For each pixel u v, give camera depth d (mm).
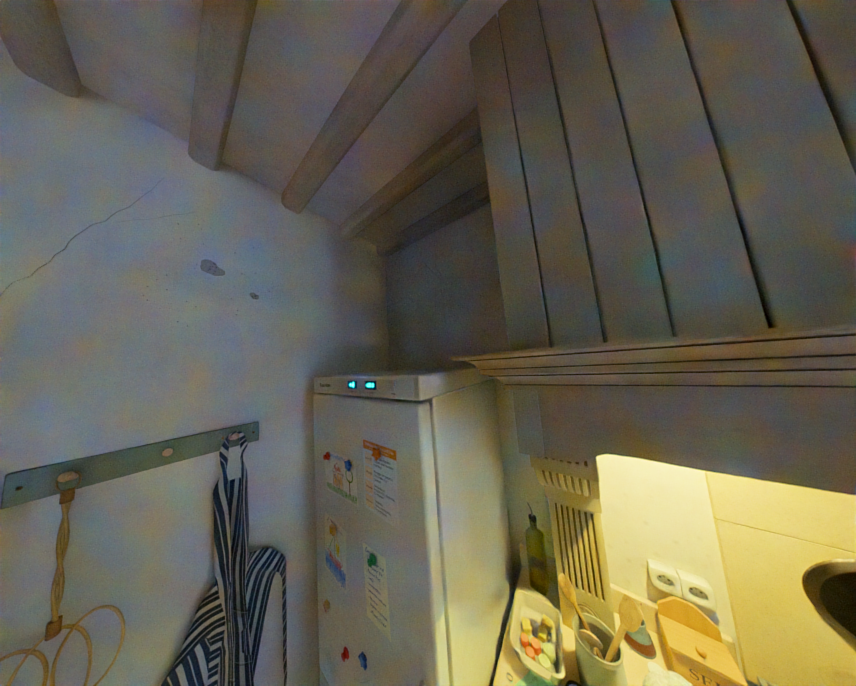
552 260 423
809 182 246
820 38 244
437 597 464
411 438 513
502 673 592
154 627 589
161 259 696
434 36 523
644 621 628
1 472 454
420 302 1394
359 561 622
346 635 648
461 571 559
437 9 479
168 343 687
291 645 846
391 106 721
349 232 1293
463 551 581
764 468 255
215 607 644
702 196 300
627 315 348
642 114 345
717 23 296
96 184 605
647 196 338
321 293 1173
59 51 504
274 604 821
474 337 1136
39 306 514
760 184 269
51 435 507
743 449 266
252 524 802
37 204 526
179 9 490
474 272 1153
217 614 644
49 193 542
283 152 850
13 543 454
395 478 540
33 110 535
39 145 537
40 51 494
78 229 572
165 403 666
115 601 546
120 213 636
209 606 638
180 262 733
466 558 589
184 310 727
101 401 571
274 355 944
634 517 710
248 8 462
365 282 1453
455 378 670
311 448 1023
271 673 783
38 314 512
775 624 520
